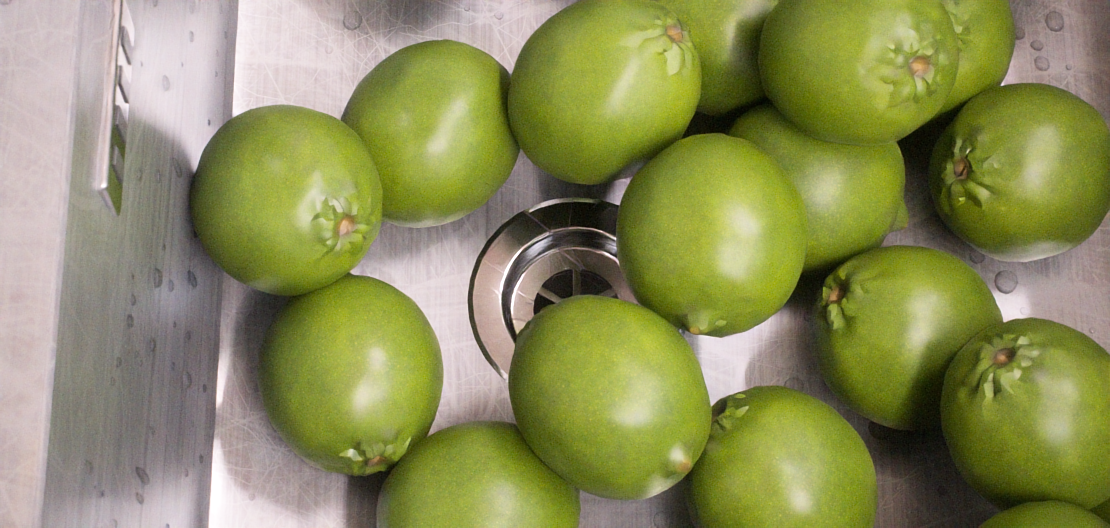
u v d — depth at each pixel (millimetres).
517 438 671
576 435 637
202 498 704
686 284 649
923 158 762
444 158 695
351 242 666
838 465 662
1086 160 697
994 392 638
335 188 659
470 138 697
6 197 519
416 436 679
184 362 675
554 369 640
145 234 615
